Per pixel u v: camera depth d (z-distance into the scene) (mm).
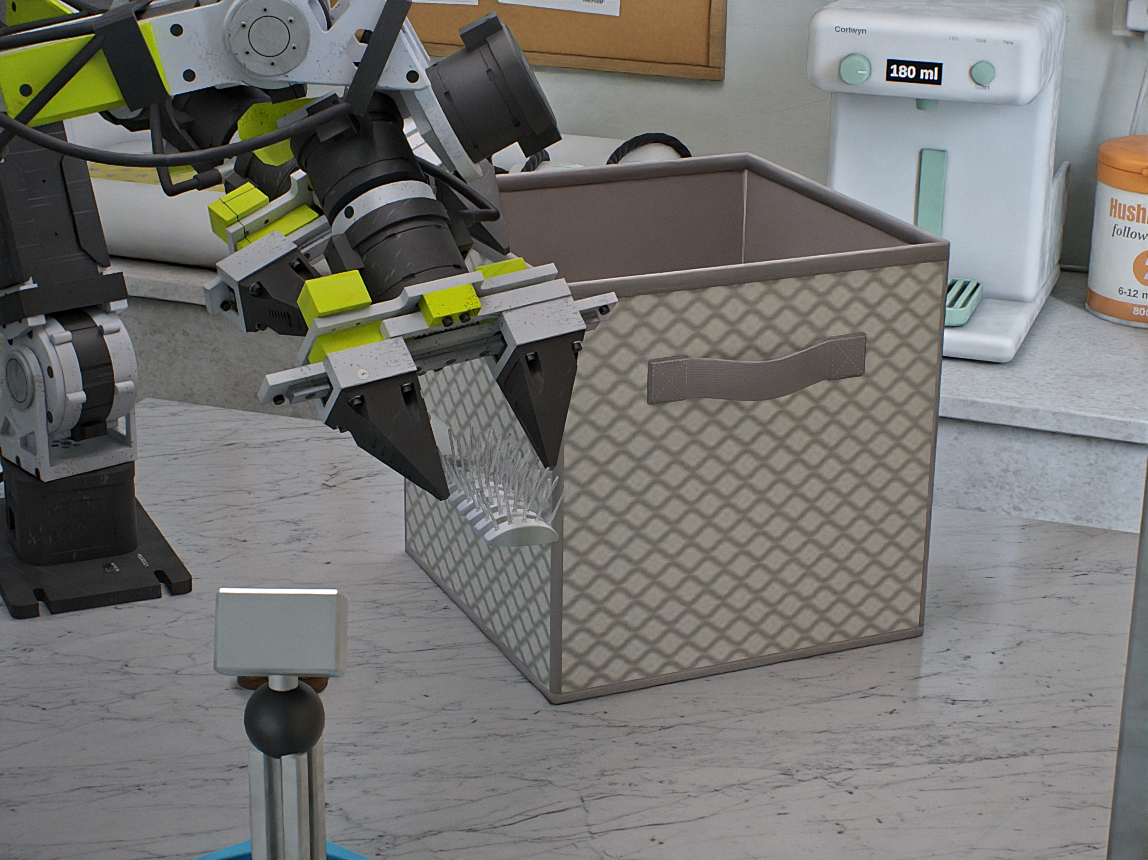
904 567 1557
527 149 1232
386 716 1457
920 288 1490
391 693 1488
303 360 1184
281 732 775
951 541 1744
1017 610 1625
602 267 1704
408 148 1226
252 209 1310
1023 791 1375
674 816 1341
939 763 1407
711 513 1478
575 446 1421
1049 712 1474
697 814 1343
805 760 1408
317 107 1209
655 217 1710
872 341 1488
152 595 1622
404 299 1175
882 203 2194
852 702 1484
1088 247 2405
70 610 1600
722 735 1438
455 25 2576
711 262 1742
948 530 1765
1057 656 1554
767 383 1448
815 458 1498
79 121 2578
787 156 2495
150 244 2238
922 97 2047
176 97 1384
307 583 1653
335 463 1885
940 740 1436
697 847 1308
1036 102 2115
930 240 1506
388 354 1163
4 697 1475
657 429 1441
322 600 767
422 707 1469
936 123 2152
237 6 1166
